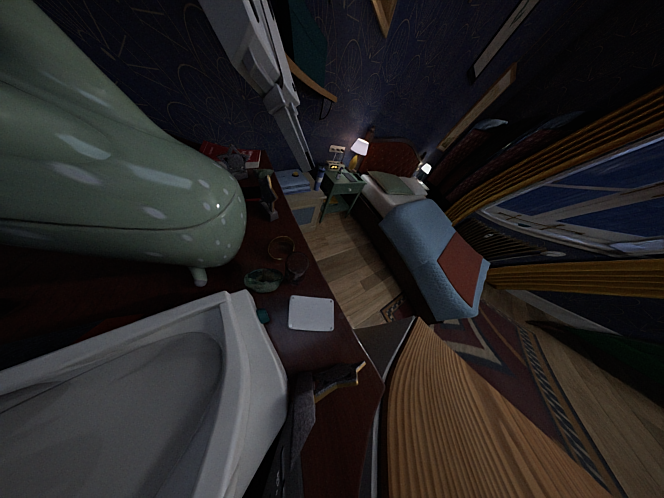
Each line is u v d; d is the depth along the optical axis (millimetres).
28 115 101
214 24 112
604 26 1920
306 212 1360
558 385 1545
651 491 1327
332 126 1102
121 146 111
